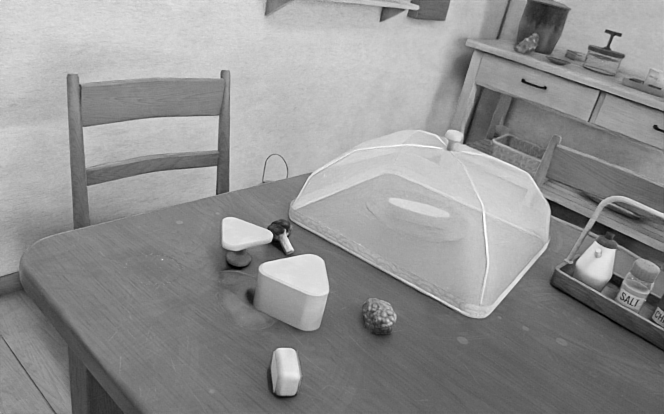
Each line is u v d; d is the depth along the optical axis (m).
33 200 1.615
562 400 0.615
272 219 0.863
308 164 2.533
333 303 0.698
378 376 0.595
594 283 0.824
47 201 1.651
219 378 0.547
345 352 0.619
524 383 0.630
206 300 0.652
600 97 2.508
